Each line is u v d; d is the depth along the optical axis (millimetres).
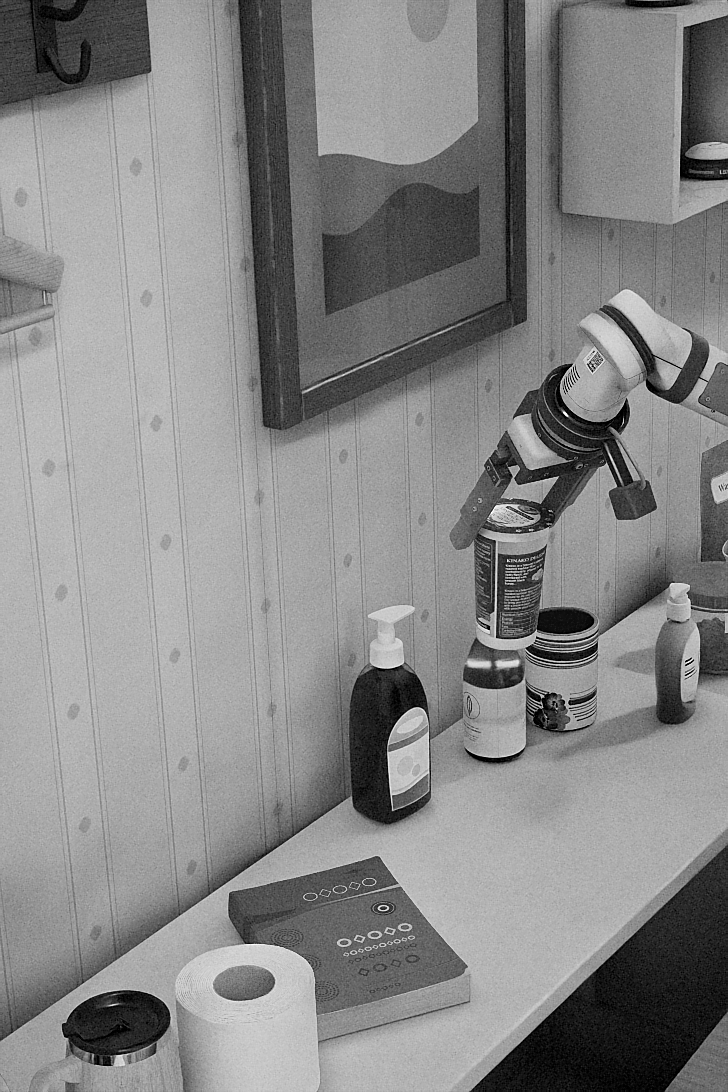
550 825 1953
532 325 2166
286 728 1937
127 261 1623
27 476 1578
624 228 2291
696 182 2200
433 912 1816
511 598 1590
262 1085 1533
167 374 1691
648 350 1384
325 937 1736
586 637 2096
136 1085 1479
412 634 2091
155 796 1791
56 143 1533
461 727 2153
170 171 1644
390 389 1968
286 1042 1528
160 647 1755
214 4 1648
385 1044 1634
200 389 1730
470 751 2082
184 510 1745
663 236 2372
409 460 2021
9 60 1453
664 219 2085
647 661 2335
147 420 1682
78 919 1737
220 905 1840
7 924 1663
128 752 1748
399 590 2053
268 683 1898
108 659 1701
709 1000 2379
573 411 1445
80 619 1662
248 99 1697
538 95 2084
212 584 1798
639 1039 2286
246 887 1867
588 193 2130
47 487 1599
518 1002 1682
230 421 1773
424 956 1702
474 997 1691
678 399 1417
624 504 1442
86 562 1655
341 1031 1644
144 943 1786
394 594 2047
